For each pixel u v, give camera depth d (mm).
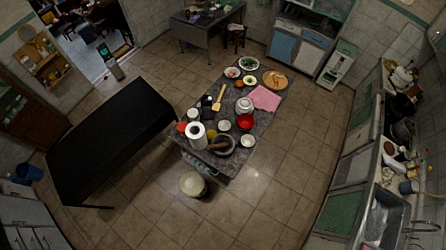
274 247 1503
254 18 2723
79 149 1210
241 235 1573
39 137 1666
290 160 1989
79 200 1099
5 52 1073
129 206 1668
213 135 1226
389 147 1199
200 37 2226
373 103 1652
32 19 1186
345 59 1971
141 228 1559
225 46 2929
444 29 922
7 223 800
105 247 1404
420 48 1414
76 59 2950
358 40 1960
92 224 1514
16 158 1604
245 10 2684
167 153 2007
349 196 1289
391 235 892
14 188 1249
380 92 1647
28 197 1371
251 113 1348
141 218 1614
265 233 1581
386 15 1470
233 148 1100
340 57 1999
